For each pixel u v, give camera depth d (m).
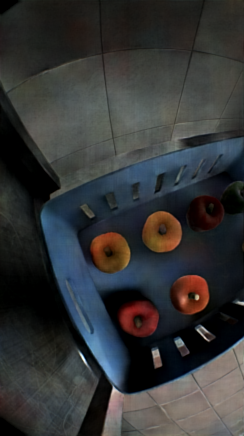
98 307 0.283
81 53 0.159
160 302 0.336
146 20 0.130
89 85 0.236
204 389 0.383
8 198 0.218
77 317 0.181
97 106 0.296
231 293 0.351
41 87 0.181
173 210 0.410
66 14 0.065
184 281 0.278
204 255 0.379
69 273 0.234
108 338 0.235
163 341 0.291
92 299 0.276
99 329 0.225
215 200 0.335
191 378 0.409
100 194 0.277
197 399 0.359
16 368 0.072
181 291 0.269
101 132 0.376
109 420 0.076
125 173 0.256
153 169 0.285
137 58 0.215
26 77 0.141
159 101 0.352
